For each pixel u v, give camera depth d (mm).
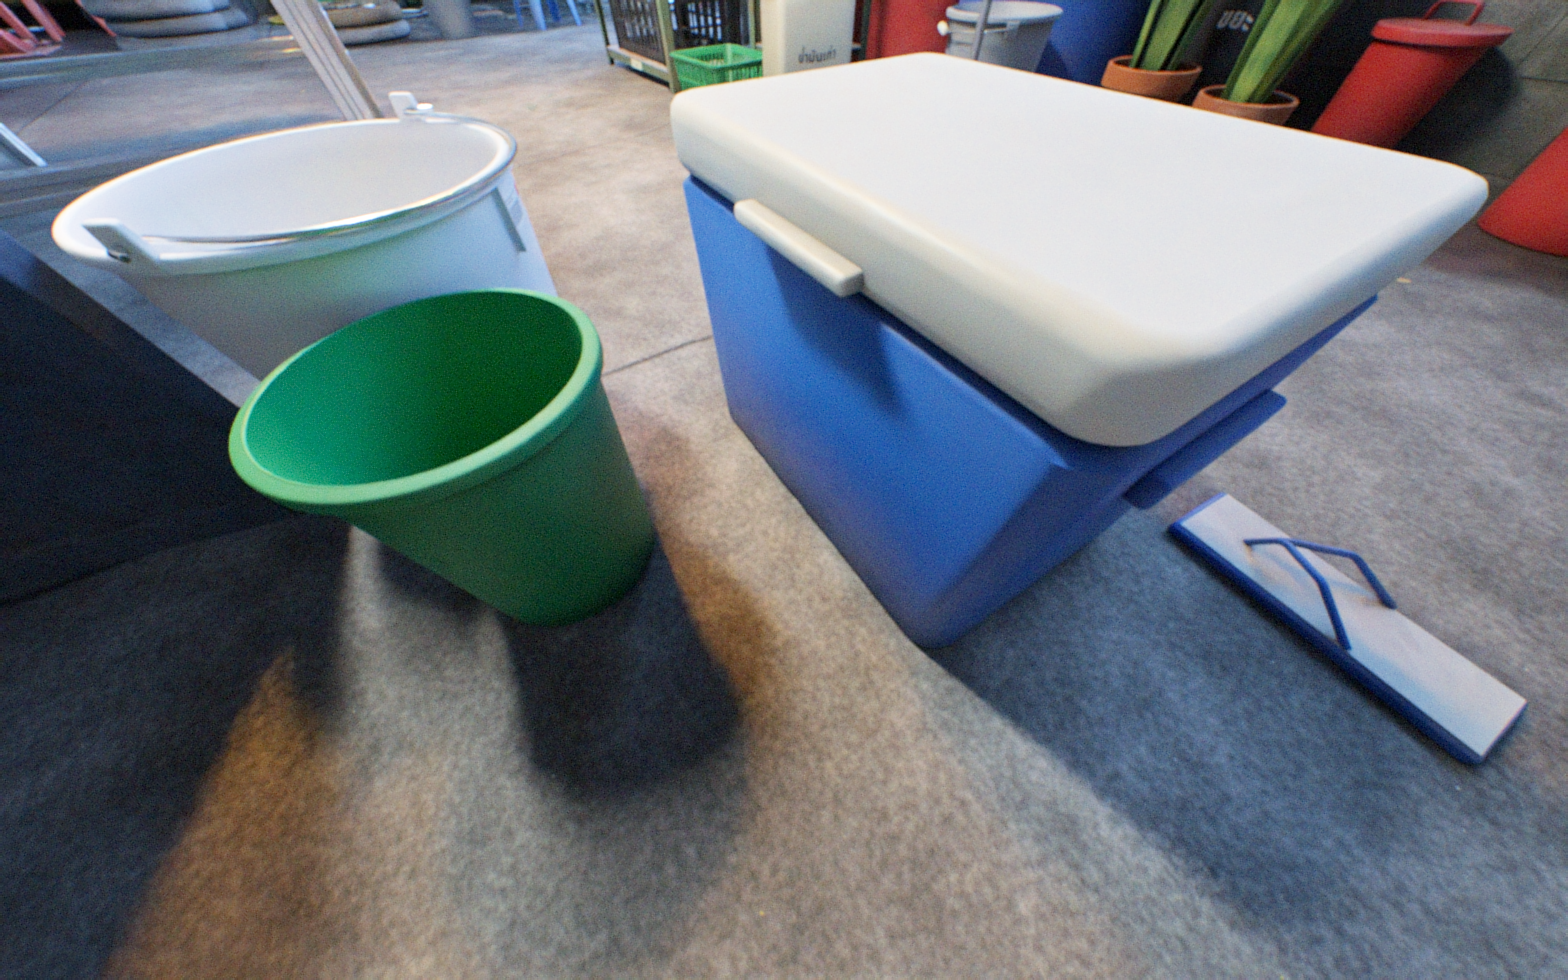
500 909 299
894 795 334
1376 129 1044
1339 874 304
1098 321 147
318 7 1207
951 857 312
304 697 382
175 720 373
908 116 289
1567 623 406
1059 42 1225
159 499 431
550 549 319
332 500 219
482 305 345
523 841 321
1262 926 289
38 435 360
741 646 404
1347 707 366
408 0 3693
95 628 423
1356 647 381
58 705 381
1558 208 794
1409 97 993
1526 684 375
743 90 338
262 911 300
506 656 401
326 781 345
